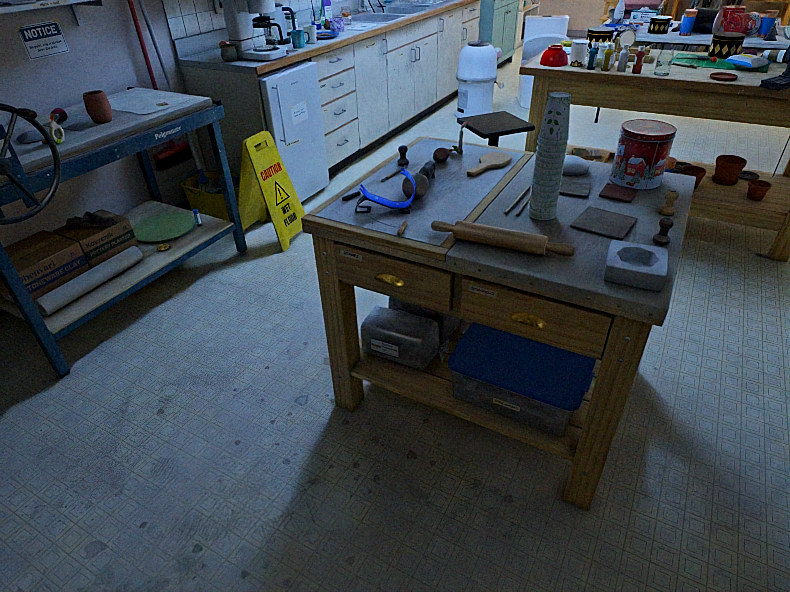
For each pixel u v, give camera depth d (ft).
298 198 10.101
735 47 8.971
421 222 4.871
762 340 7.343
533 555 4.985
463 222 4.499
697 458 5.802
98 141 6.942
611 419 4.536
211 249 9.956
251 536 5.236
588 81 8.958
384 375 6.062
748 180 9.738
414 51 14.097
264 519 5.382
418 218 4.938
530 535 5.147
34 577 4.975
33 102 8.036
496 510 5.376
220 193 10.141
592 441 4.784
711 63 8.909
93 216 8.148
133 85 9.384
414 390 5.852
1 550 5.206
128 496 5.656
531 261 4.257
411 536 5.180
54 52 8.105
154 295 8.763
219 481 5.770
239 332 7.884
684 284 8.503
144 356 7.512
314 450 6.067
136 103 8.217
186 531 5.304
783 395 6.506
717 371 6.881
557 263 4.219
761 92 7.738
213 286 8.923
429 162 5.565
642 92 8.645
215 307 8.426
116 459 6.059
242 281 9.019
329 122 11.599
